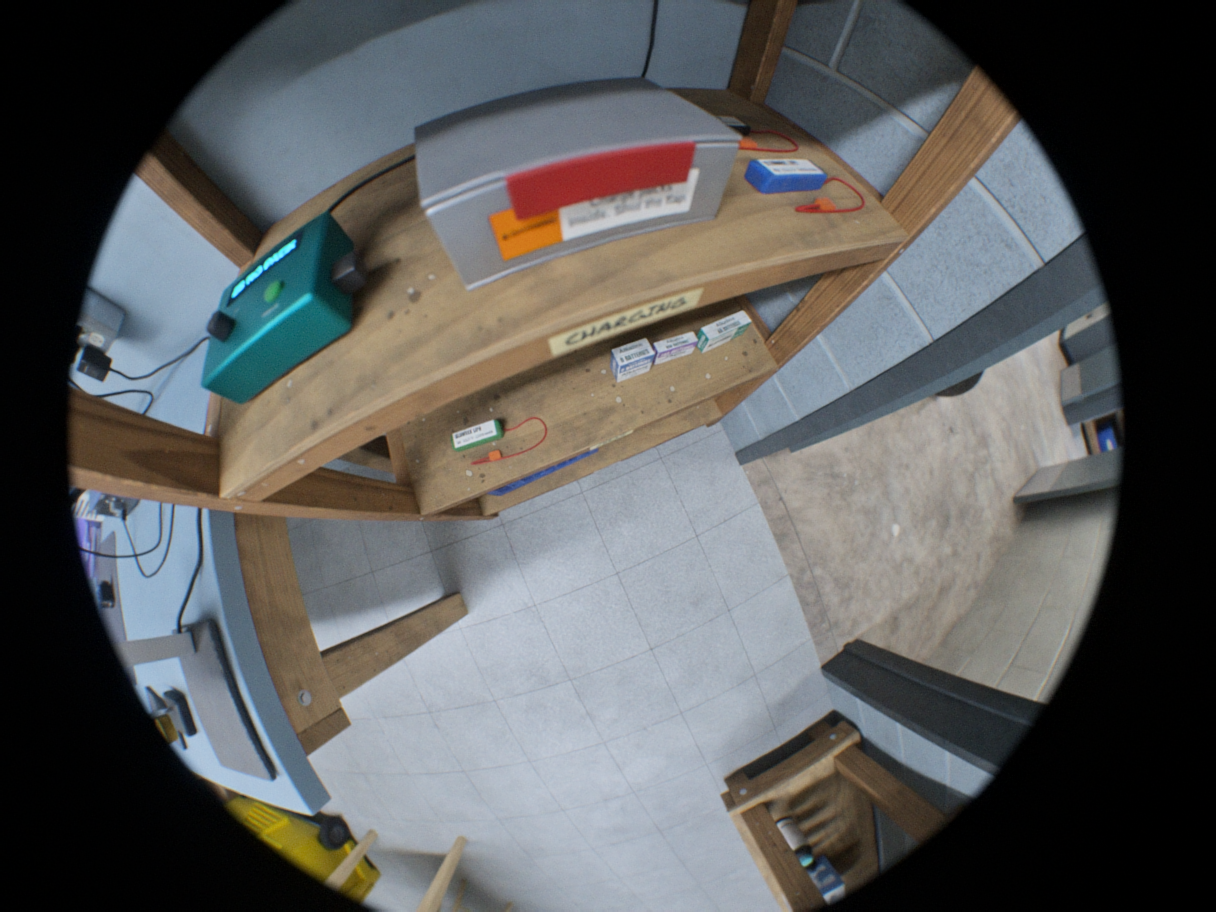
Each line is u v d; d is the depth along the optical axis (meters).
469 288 0.203
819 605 0.930
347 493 0.368
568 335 0.221
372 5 0.104
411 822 0.639
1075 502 0.543
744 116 0.302
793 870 0.251
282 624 0.294
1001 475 1.008
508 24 0.193
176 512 0.216
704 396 0.607
